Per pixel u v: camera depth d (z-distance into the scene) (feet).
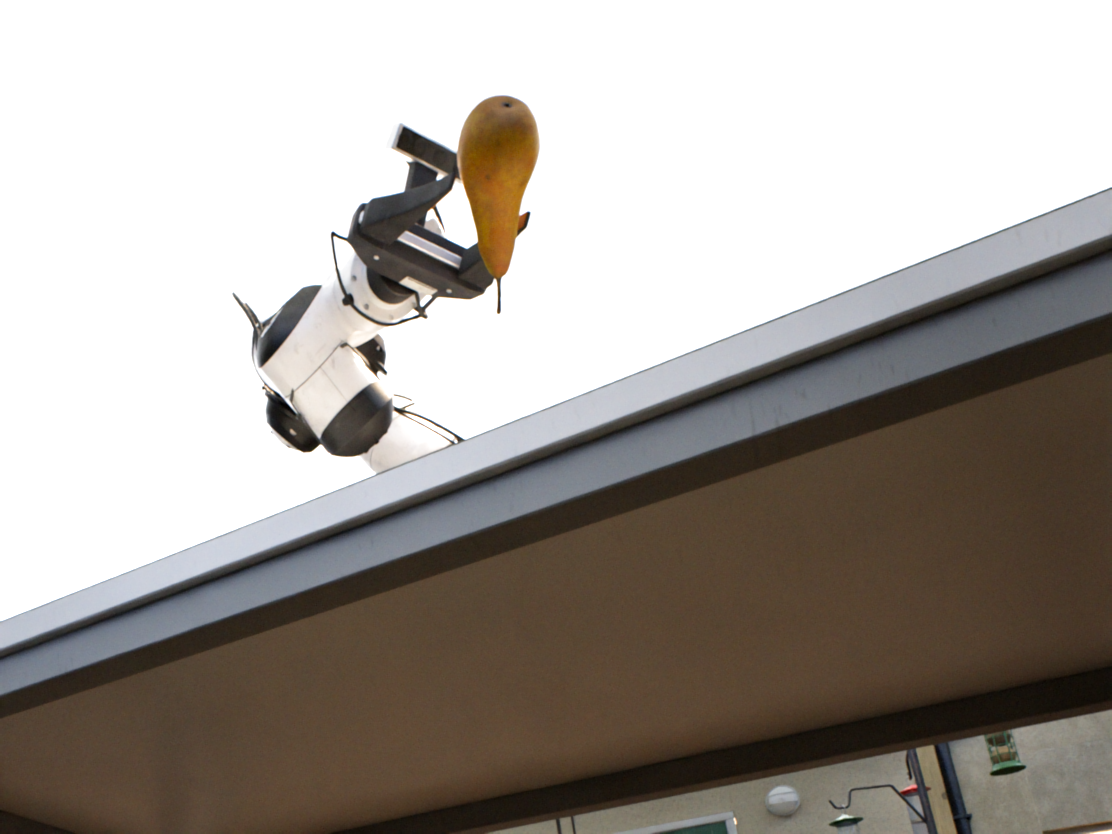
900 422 2.233
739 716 3.968
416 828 4.992
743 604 3.036
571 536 2.600
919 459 2.374
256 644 3.077
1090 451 2.389
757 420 2.042
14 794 4.294
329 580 2.491
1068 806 27.866
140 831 4.970
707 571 2.826
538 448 2.243
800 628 3.226
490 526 2.298
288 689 3.420
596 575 2.805
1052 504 2.606
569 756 4.301
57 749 3.818
